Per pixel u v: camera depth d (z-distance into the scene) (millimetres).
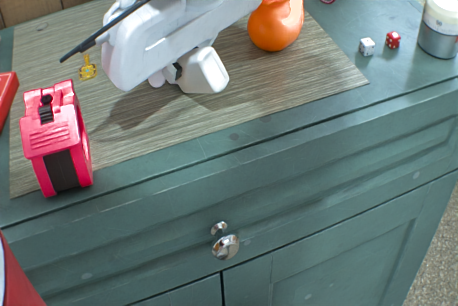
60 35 630
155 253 493
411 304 1254
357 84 532
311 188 532
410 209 668
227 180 465
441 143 598
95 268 471
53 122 384
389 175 590
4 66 589
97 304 509
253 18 565
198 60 452
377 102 514
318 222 581
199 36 451
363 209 608
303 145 478
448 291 1270
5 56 606
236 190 480
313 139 479
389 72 549
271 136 480
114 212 431
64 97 415
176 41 426
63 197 433
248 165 464
